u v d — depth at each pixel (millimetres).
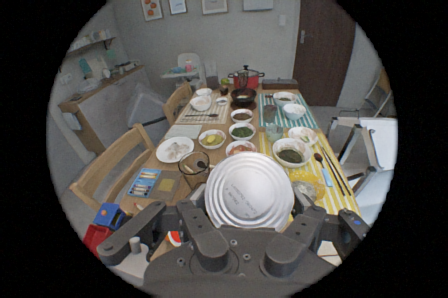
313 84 2140
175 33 2006
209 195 133
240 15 1765
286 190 124
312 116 816
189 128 820
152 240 87
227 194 131
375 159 496
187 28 1947
